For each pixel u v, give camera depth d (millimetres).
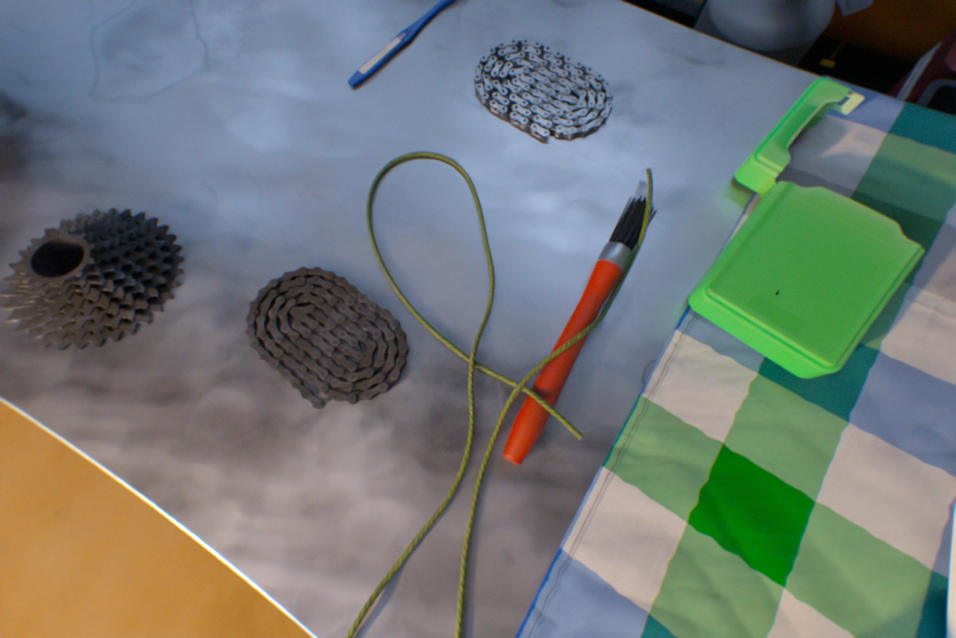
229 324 406
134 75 496
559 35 508
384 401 381
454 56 502
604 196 442
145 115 480
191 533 354
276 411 381
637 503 352
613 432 370
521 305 407
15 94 486
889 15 1333
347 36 512
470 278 417
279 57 504
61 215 443
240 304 412
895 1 1313
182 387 389
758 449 364
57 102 484
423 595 336
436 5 517
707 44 498
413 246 428
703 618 330
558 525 349
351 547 347
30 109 481
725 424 370
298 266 424
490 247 427
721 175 446
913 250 379
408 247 428
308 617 334
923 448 364
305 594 339
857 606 333
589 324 380
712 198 439
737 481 357
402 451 368
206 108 483
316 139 470
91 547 464
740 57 491
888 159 446
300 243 431
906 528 347
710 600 333
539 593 334
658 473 359
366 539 348
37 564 461
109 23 517
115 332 404
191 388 389
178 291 417
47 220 442
